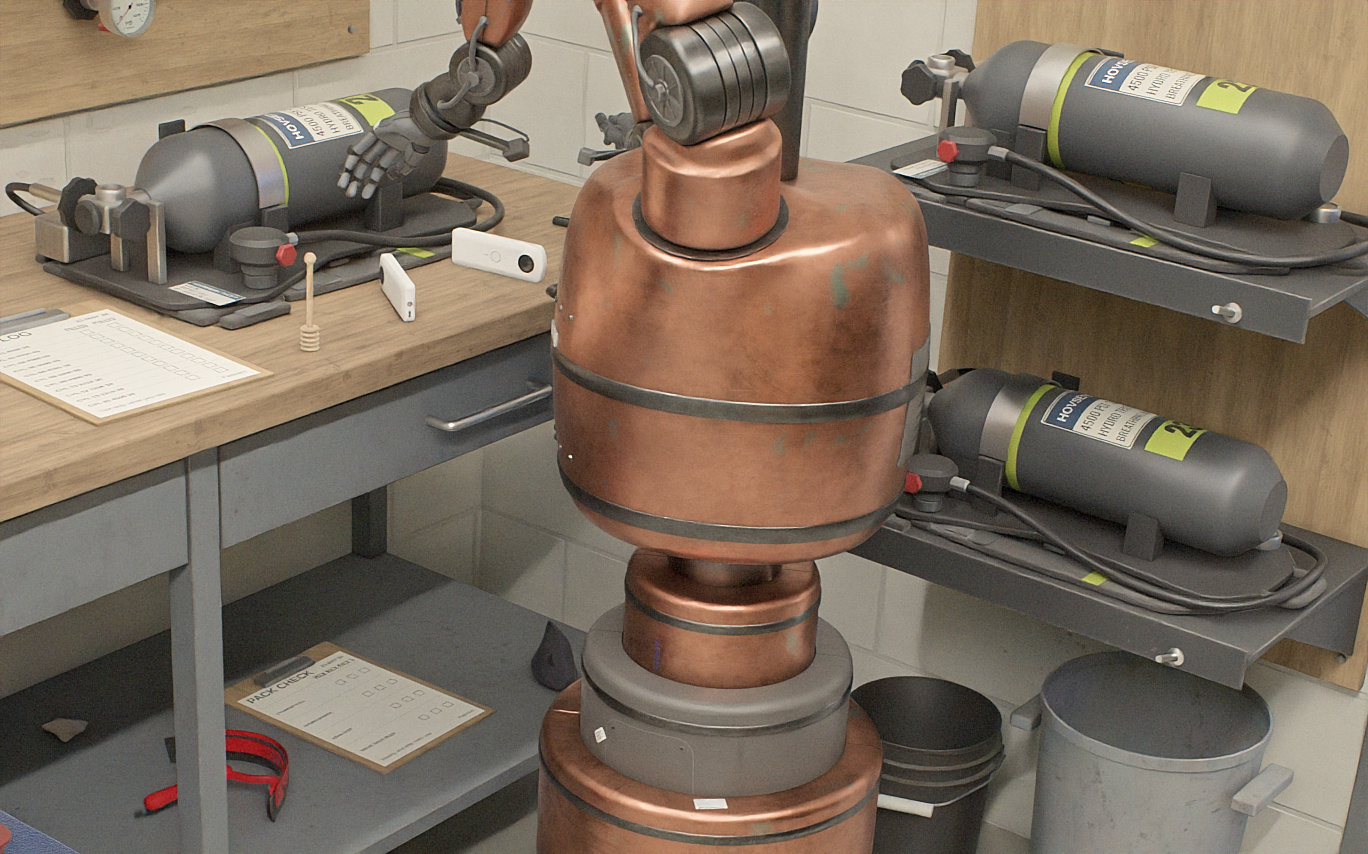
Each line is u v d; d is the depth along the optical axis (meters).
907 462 2.451
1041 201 2.696
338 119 2.813
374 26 3.375
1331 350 2.884
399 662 3.311
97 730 3.080
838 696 2.557
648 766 2.526
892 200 2.341
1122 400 3.087
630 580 2.545
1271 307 2.470
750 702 2.489
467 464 3.860
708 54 2.110
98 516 2.336
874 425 2.345
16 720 3.091
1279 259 2.513
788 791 2.538
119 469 2.284
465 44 2.364
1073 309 3.090
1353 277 2.562
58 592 2.323
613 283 2.294
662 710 2.491
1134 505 2.789
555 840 2.611
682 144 2.170
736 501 2.342
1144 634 2.693
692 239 2.226
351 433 2.607
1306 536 2.958
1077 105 2.673
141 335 2.548
